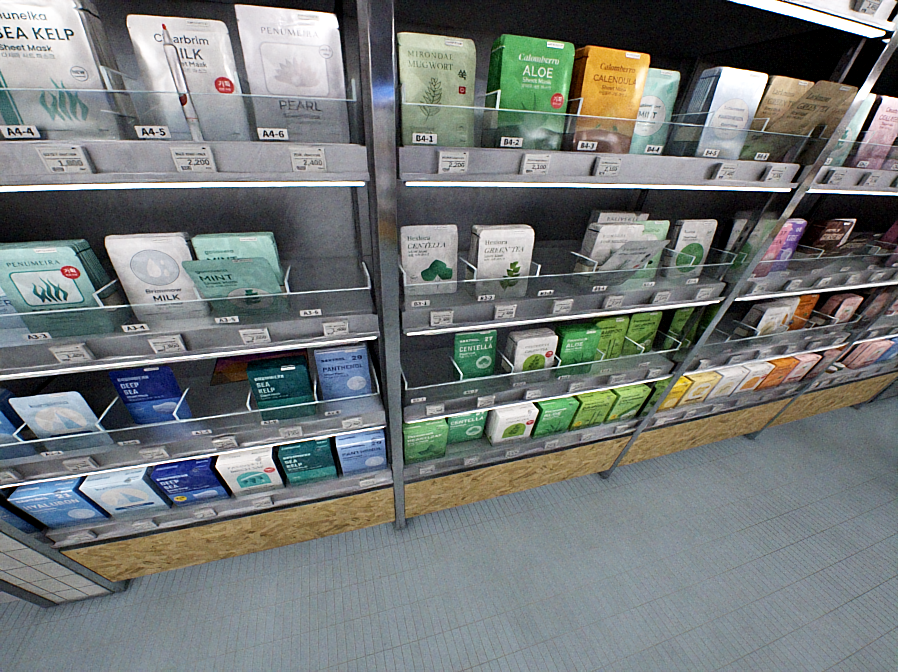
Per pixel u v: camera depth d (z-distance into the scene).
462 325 0.683
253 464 0.825
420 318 0.664
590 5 0.575
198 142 0.406
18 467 0.633
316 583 1.046
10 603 0.946
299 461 0.864
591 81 0.506
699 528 1.233
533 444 1.102
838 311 1.175
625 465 1.491
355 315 0.620
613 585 1.060
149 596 0.990
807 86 0.616
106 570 0.906
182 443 0.705
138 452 0.689
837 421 1.767
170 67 0.389
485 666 0.876
